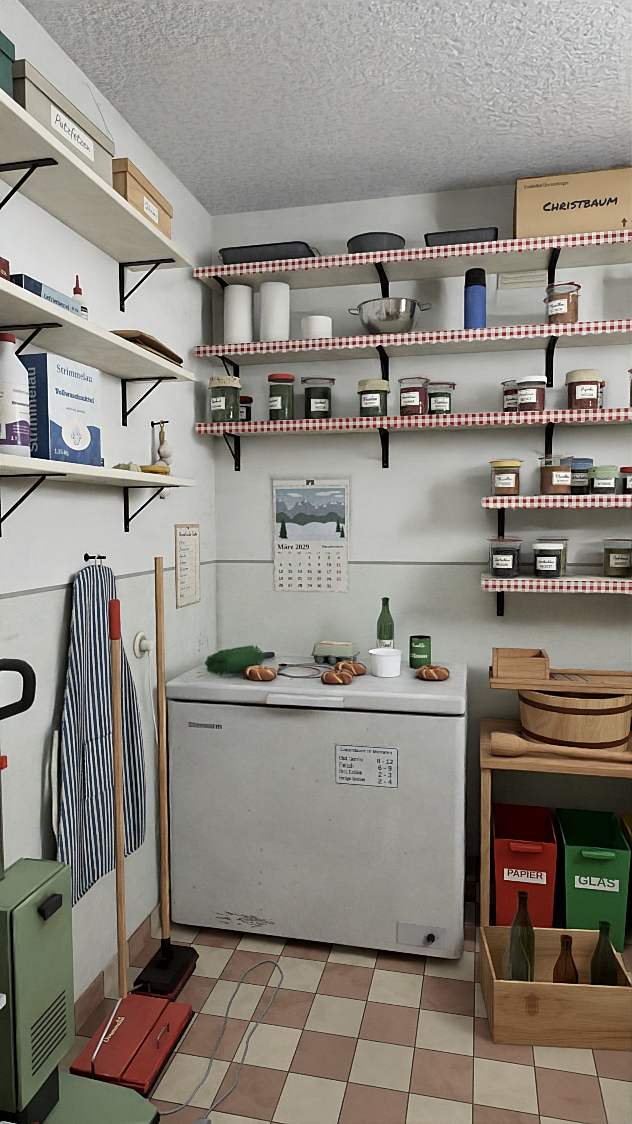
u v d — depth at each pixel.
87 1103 1.584
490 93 2.016
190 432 2.641
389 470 2.727
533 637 2.644
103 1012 1.991
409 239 2.659
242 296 2.623
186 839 2.329
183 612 2.590
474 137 2.249
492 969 1.905
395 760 2.158
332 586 2.798
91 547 1.977
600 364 2.538
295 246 2.515
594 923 2.261
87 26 1.734
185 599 2.596
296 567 2.825
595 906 2.254
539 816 2.556
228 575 2.895
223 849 2.302
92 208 1.738
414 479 2.708
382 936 2.201
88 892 1.974
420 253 2.399
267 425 2.552
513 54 1.846
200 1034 1.904
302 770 2.226
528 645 2.649
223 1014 1.981
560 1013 1.845
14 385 1.445
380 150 2.326
